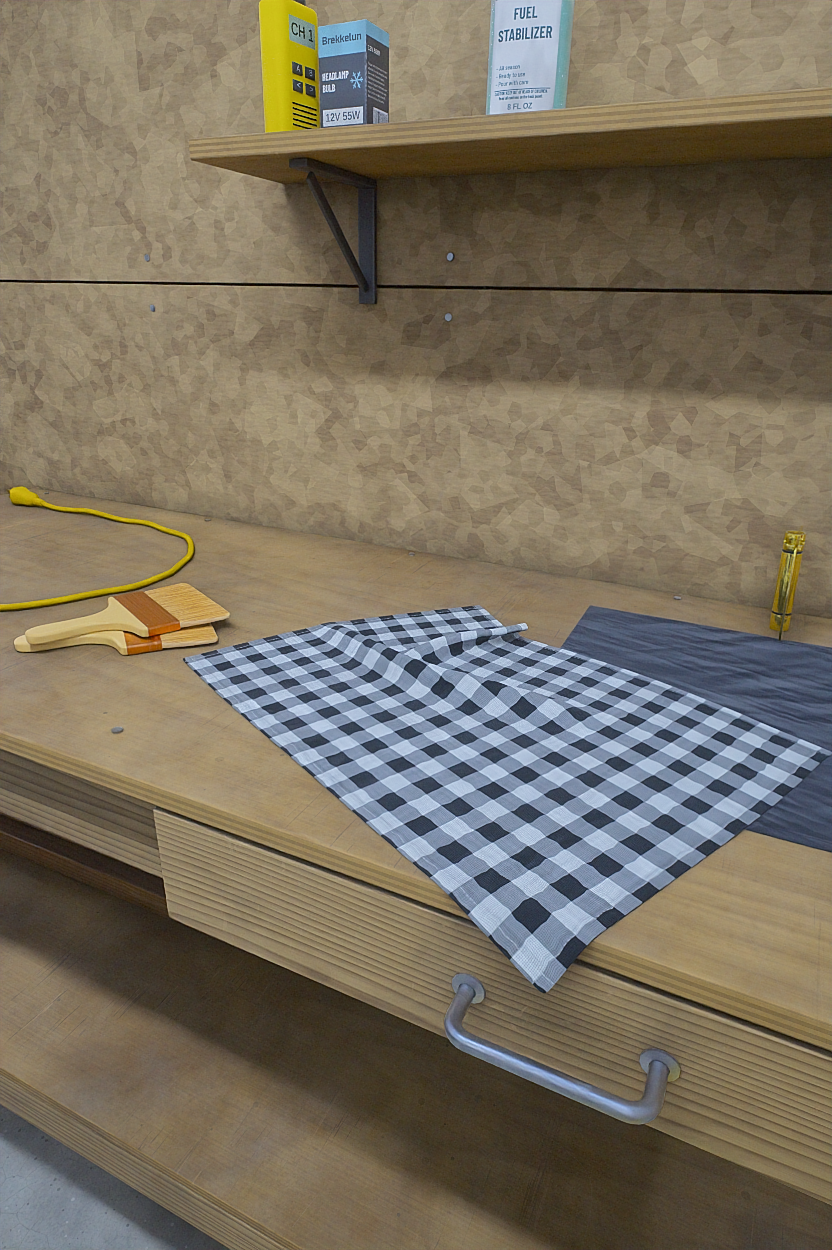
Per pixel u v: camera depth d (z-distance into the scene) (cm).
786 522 79.8
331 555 96.9
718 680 66.2
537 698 59.8
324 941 48.4
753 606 83.6
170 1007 92.0
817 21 64.7
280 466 105.1
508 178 79.5
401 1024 90.6
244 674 64.9
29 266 111.6
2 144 105.9
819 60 65.5
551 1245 69.5
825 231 69.6
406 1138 78.2
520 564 94.7
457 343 88.1
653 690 63.8
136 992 93.9
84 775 53.1
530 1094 82.9
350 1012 92.0
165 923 104.4
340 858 44.7
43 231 108.2
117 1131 78.1
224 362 102.9
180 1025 89.8
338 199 88.1
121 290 106.0
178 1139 77.5
